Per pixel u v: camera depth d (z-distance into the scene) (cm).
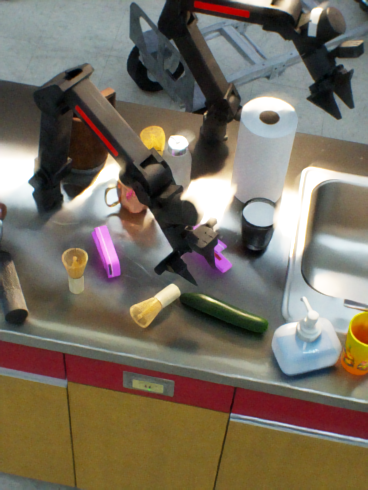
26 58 373.7
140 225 207.0
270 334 191.3
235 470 224.5
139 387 198.9
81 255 189.4
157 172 172.8
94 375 200.0
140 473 237.0
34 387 210.0
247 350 188.6
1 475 264.8
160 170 173.2
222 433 210.2
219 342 189.4
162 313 192.9
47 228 205.0
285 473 220.5
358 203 223.0
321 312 195.2
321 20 187.5
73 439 228.3
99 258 200.7
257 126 195.8
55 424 223.4
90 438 225.9
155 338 189.1
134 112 228.9
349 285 223.5
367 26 355.8
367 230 229.2
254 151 198.5
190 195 171.1
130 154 172.2
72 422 220.7
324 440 203.4
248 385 186.2
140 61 347.9
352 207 224.4
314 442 205.0
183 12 196.7
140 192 173.9
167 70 354.3
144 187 172.5
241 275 200.1
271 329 192.1
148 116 228.4
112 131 172.0
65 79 170.9
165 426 212.9
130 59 351.9
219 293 196.9
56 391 209.5
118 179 201.8
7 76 366.6
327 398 184.3
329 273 225.3
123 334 189.2
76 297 194.1
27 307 191.9
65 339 187.7
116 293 195.4
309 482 221.9
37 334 188.0
